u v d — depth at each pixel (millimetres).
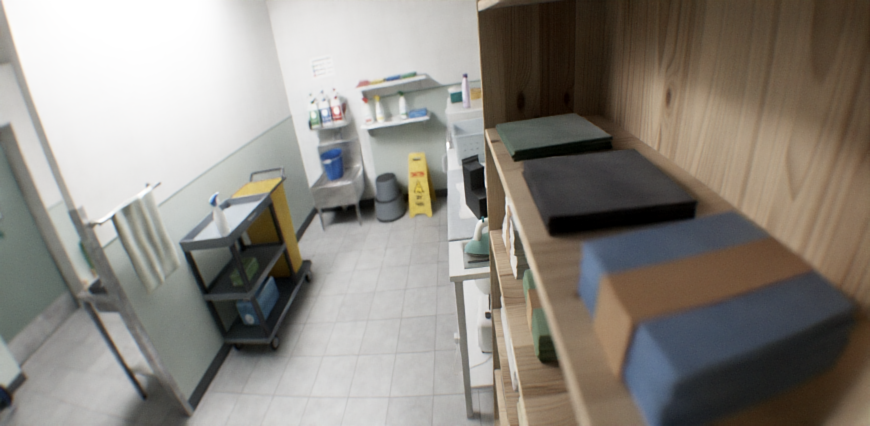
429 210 3620
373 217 3850
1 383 1903
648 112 687
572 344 316
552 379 627
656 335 230
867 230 230
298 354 2250
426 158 3815
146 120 1738
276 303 2516
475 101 2806
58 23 1160
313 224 3956
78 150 1290
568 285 387
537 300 719
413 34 3293
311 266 3186
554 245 458
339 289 2816
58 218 2686
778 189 357
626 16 728
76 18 1256
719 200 467
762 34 355
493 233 1107
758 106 381
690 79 529
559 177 572
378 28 3287
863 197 233
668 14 567
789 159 335
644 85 690
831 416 179
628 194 483
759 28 359
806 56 291
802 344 190
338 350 2238
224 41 2527
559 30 865
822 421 180
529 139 765
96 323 1700
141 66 1698
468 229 1559
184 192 2036
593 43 870
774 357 193
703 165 518
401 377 1983
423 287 2669
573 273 403
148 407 1934
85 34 1315
